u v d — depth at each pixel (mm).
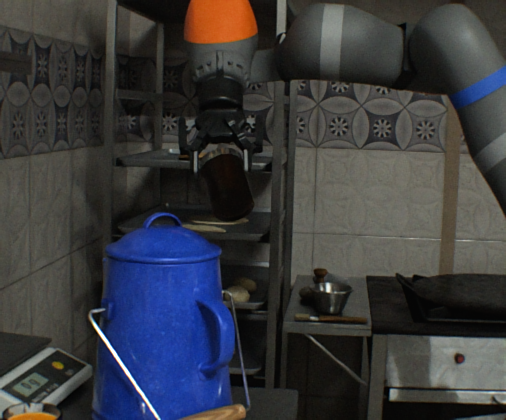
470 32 1207
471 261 2690
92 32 2332
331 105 2691
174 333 943
